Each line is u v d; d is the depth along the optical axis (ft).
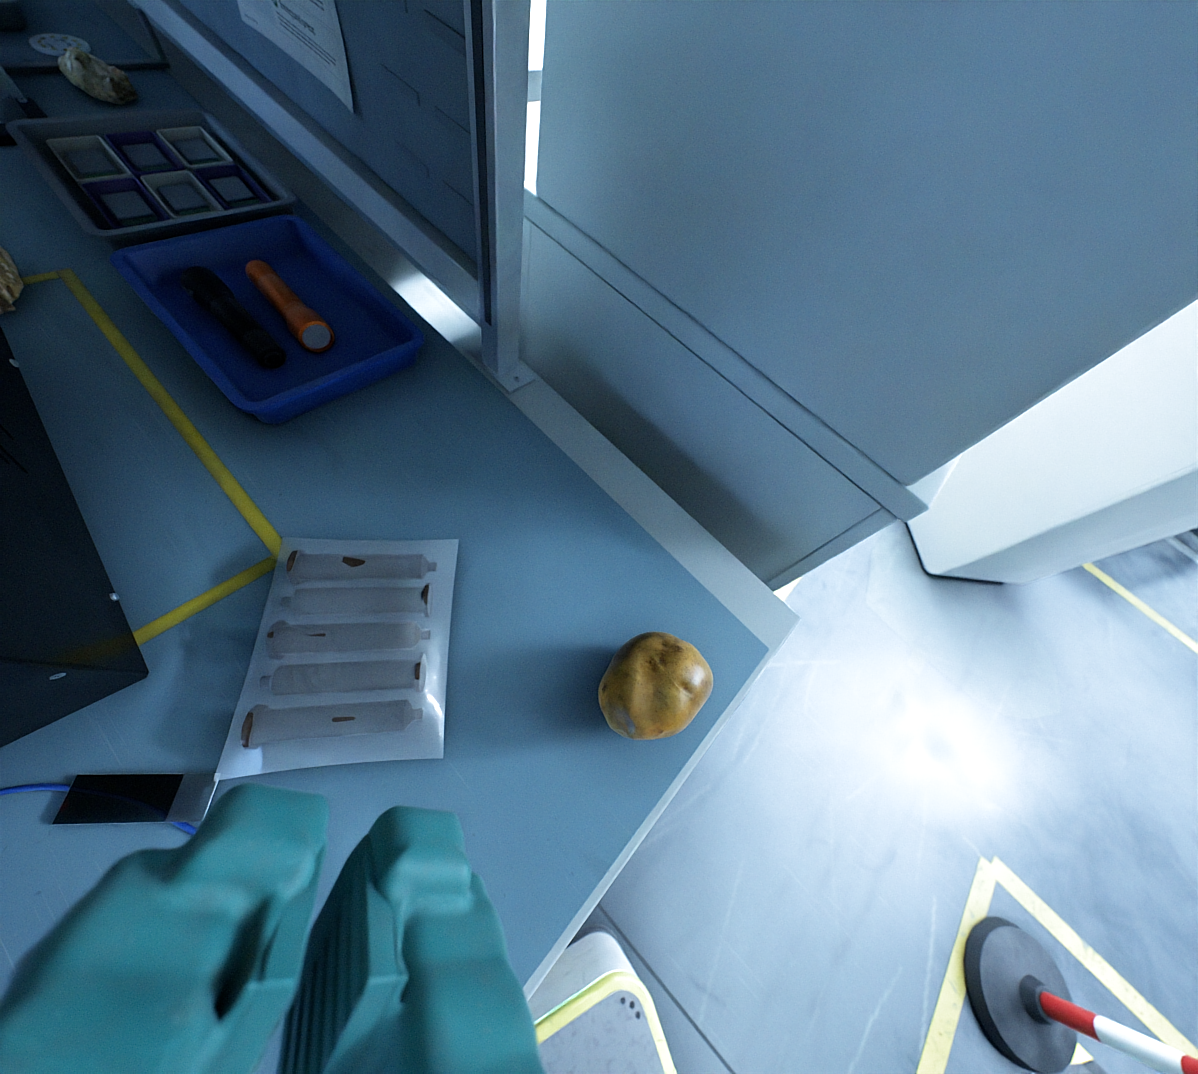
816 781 3.592
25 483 0.885
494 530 1.262
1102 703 4.600
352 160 1.464
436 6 0.928
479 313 1.398
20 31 1.938
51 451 1.026
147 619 0.975
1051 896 3.551
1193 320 3.081
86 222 1.363
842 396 1.129
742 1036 2.746
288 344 1.408
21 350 1.218
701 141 1.020
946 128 0.746
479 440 1.403
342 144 1.503
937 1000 3.052
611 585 1.257
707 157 1.031
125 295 1.381
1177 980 3.449
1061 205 0.707
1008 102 0.686
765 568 1.726
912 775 3.789
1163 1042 3.223
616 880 2.991
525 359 2.078
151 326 1.346
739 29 0.860
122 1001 0.202
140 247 1.340
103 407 1.189
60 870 0.767
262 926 0.257
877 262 0.918
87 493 1.075
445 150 1.161
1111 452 3.439
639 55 1.009
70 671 0.750
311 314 1.356
